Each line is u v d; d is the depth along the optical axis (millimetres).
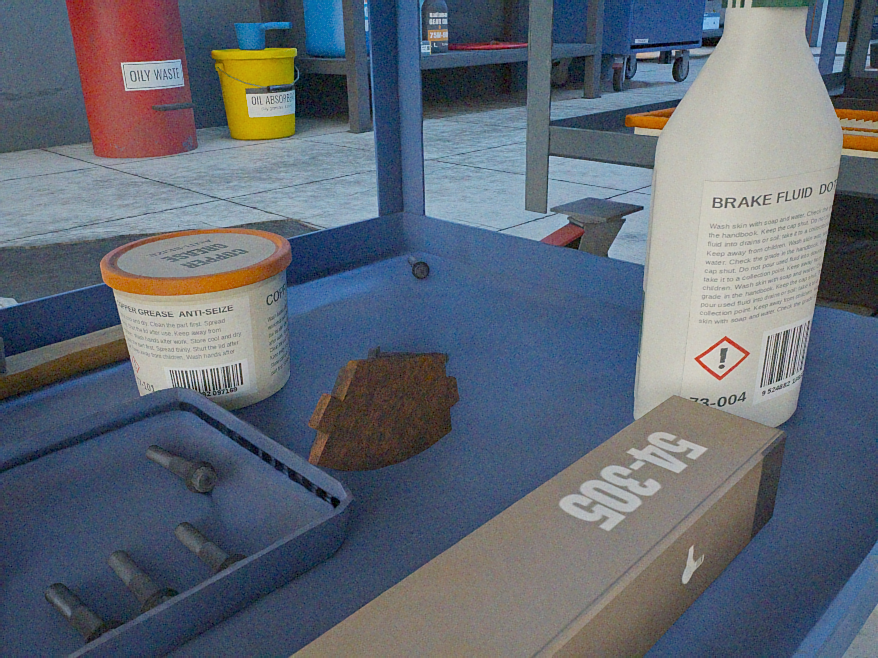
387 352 499
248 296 431
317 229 1368
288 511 351
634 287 572
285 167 1931
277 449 360
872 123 791
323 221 1413
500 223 1373
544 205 890
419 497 367
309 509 346
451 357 516
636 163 794
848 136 665
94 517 351
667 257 375
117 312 560
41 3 2215
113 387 484
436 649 220
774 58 344
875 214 1245
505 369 497
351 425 349
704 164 346
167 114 2112
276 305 454
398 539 338
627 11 3422
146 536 337
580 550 259
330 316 591
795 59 350
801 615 291
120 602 299
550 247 618
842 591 245
